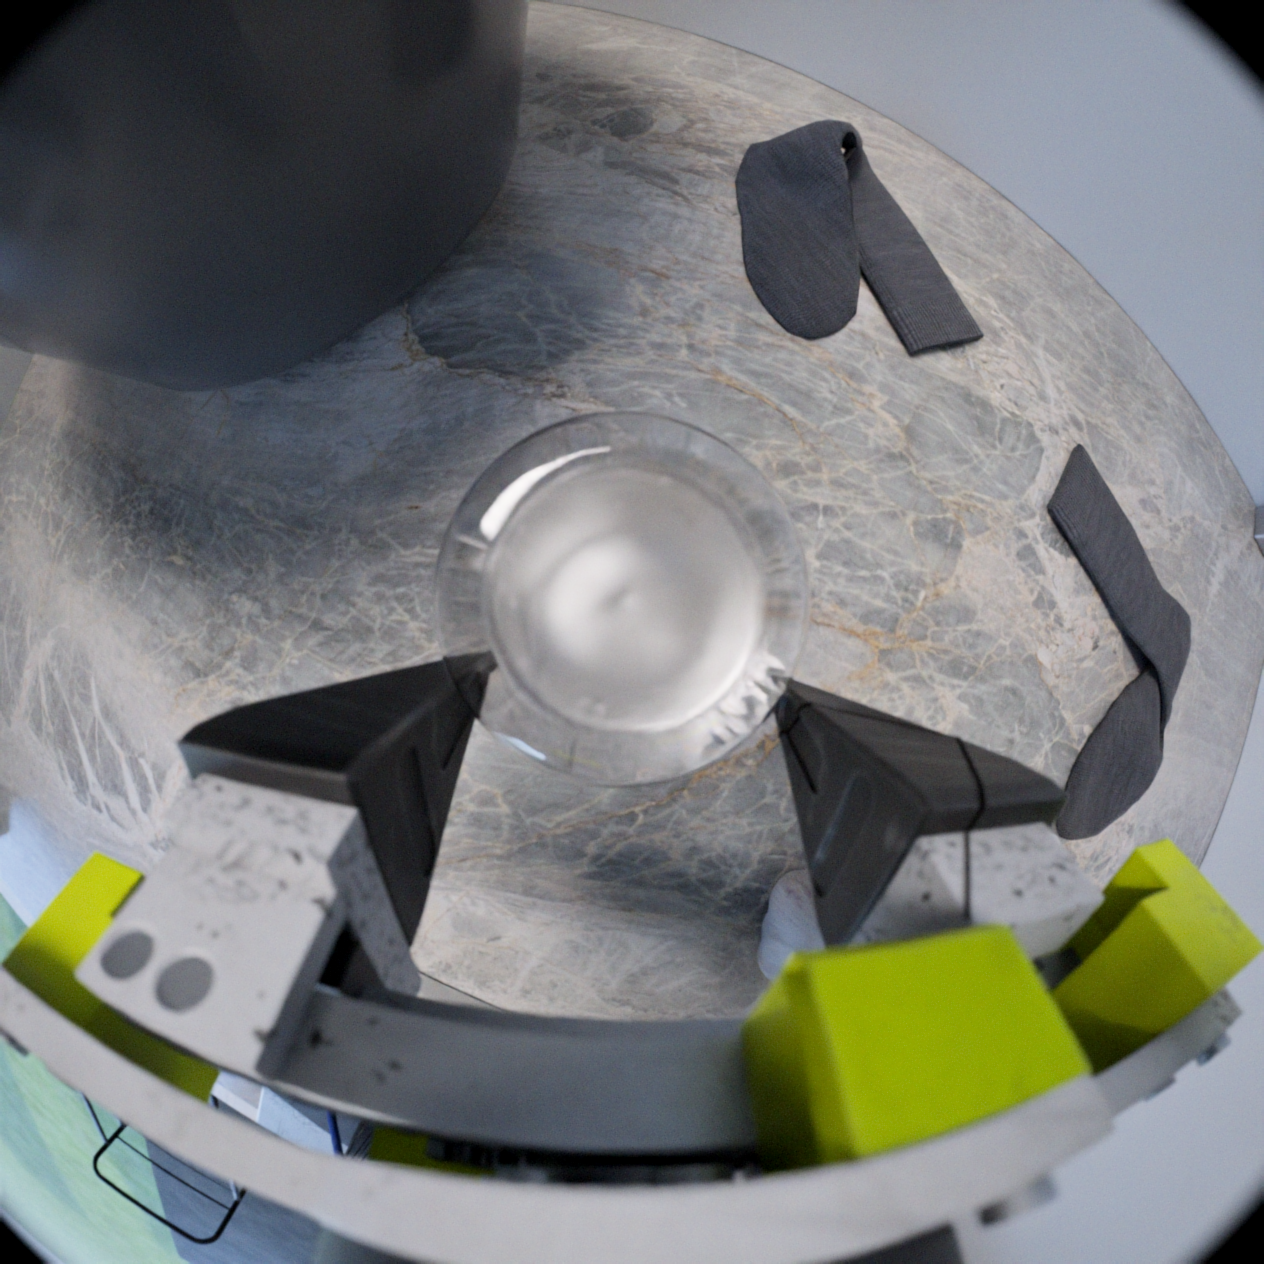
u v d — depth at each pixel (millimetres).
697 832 192
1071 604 199
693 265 183
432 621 183
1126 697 197
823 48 153
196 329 104
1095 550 190
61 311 60
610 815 190
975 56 110
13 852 170
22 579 166
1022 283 192
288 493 178
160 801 178
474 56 77
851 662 193
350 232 107
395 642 183
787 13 137
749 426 187
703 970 195
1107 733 195
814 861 71
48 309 56
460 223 146
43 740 171
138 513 172
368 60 55
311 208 88
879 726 72
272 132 58
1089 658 201
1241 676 216
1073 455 193
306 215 89
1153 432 201
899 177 185
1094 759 195
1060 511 190
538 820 189
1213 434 206
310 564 180
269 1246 959
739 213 182
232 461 175
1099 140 108
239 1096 186
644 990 194
